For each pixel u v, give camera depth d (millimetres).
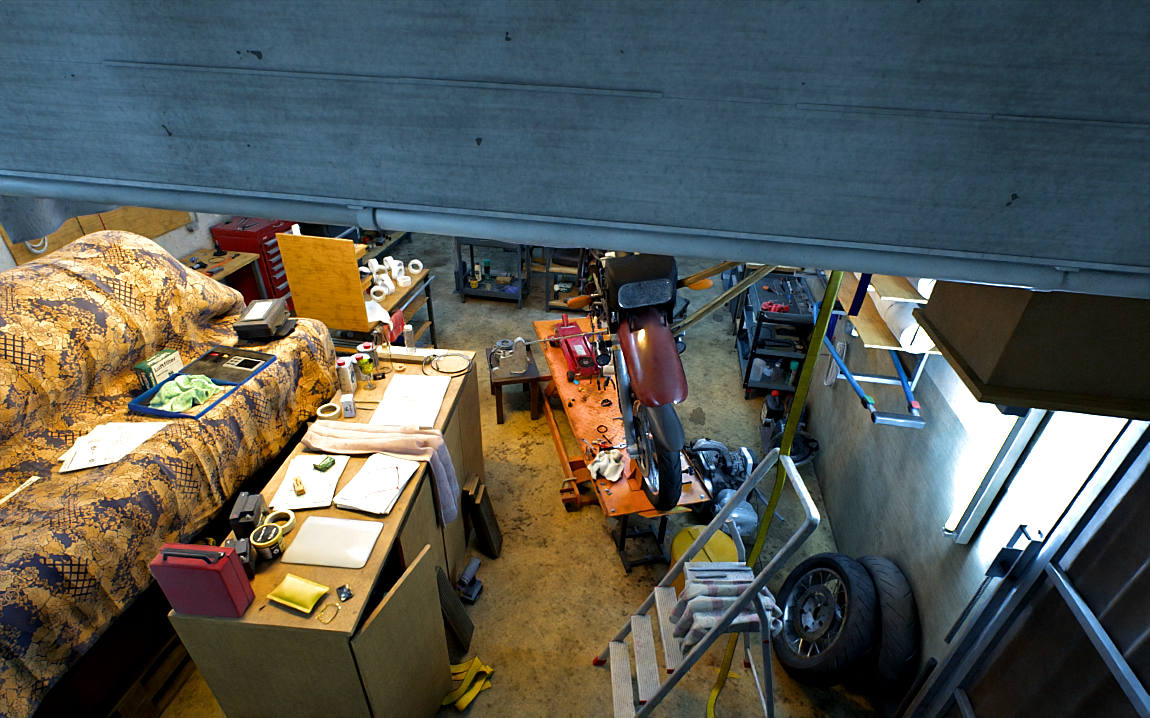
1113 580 1514
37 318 2095
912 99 417
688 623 2149
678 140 456
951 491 2315
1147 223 435
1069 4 375
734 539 2254
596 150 470
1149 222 435
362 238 6951
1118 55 385
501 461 4046
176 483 2173
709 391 4900
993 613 1969
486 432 4316
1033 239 454
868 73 412
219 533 2787
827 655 2500
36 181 592
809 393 4428
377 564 1998
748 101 434
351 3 441
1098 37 381
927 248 469
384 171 508
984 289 1091
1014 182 435
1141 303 943
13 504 1921
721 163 460
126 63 491
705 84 433
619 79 440
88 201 597
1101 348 993
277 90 485
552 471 3978
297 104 489
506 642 2892
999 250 462
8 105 532
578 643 2902
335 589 1907
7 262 3500
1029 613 1807
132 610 2340
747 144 450
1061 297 955
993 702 1925
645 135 458
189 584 1721
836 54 409
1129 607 1457
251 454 2580
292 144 509
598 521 3603
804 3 397
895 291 2419
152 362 2451
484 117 470
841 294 2940
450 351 3248
